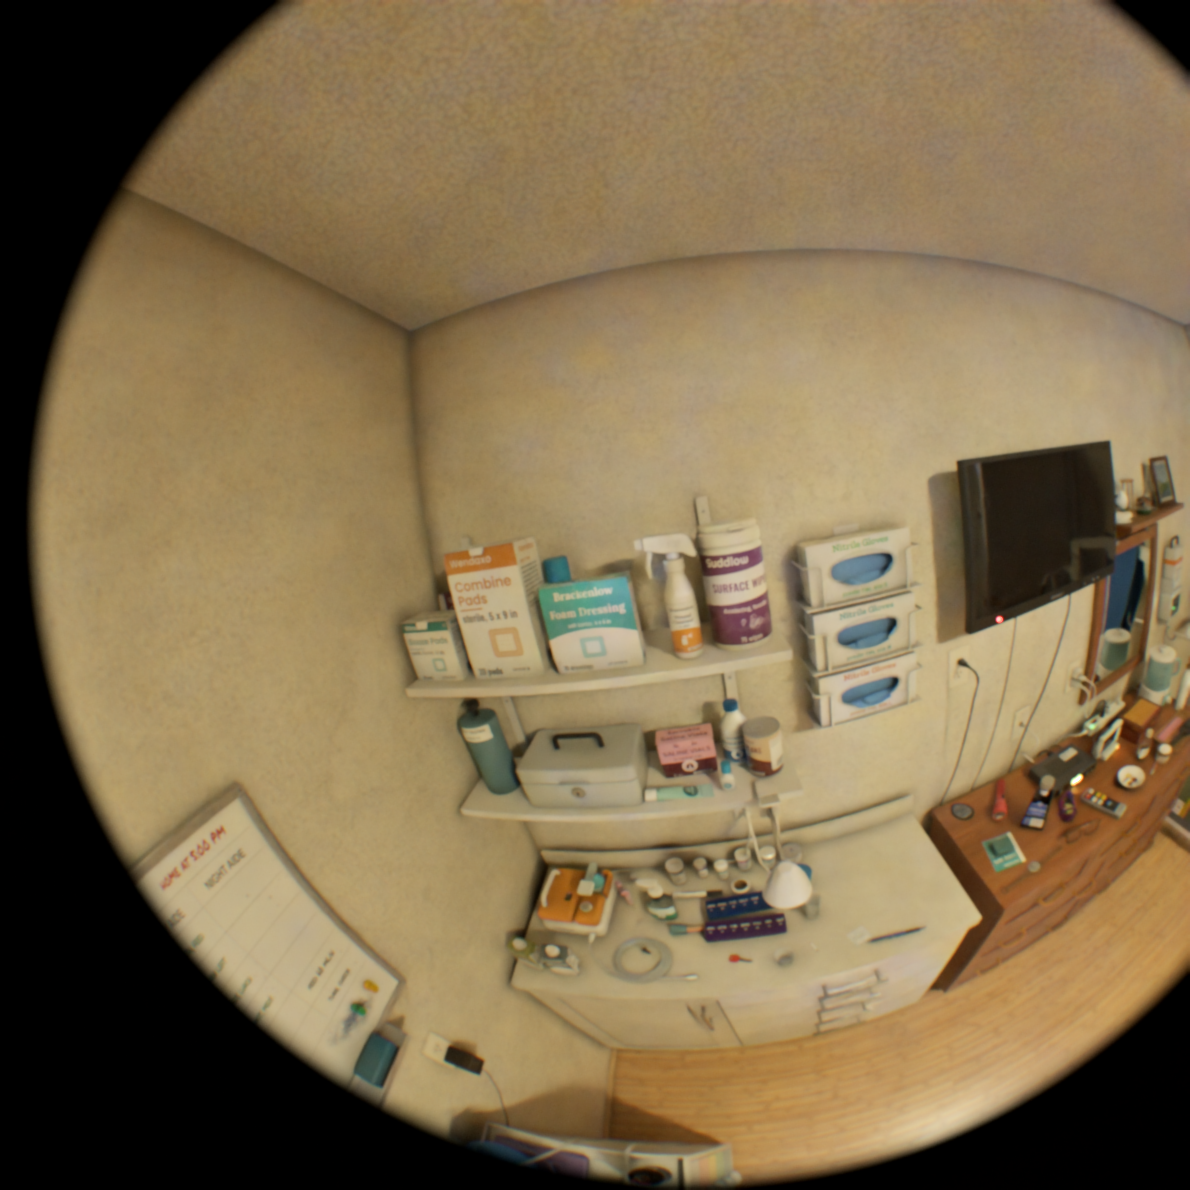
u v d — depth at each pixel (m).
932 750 0.915
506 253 0.630
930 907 0.551
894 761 0.913
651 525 0.846
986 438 0.847
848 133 0.410
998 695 0.909
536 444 0.826
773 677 0.880
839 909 0.640
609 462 0.833
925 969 0.500
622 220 0.620
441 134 0.290
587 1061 0.412
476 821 0.703
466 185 0.410
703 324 0.813
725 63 0.278
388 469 0.710
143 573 0.140
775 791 0.655
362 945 0.219
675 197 0.574
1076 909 0.526
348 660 0.506
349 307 0.556
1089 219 0.460
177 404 0.195
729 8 0.185
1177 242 0.338
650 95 0.327
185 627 0.198
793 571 0.861
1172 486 0.772
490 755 0.714
